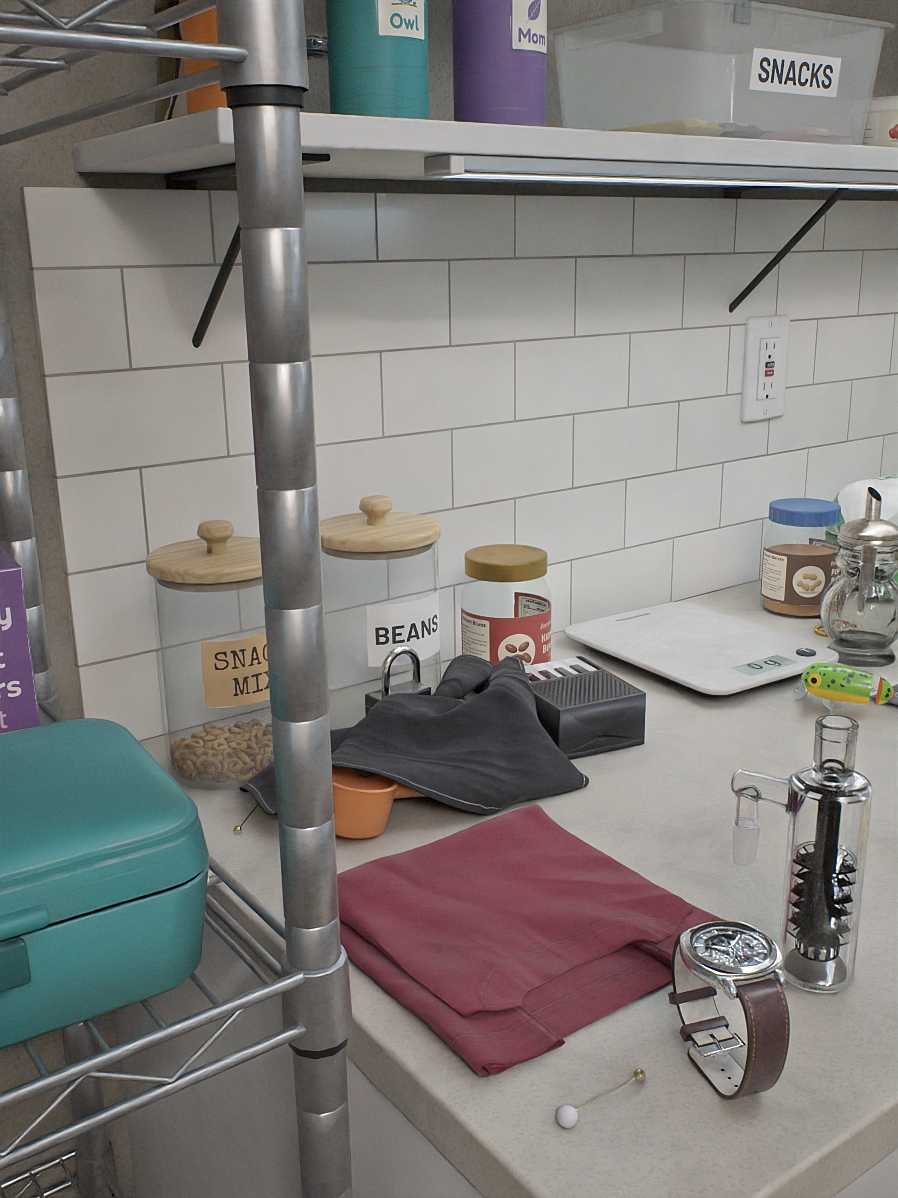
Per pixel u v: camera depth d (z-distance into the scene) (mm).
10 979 458
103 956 483
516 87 816
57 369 845
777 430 1337
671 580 1288
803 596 1220
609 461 1192
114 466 887
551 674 960
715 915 675
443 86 992
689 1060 566
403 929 660
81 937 475
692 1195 485
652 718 978
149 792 511
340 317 972
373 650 913
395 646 914
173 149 691
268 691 852
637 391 1193
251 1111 767
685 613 1199
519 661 951
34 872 459
